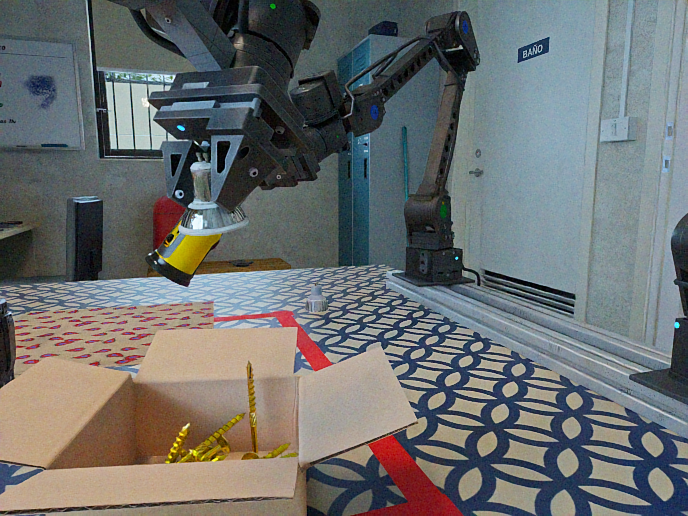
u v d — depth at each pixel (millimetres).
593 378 604
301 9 367
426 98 2960
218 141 315
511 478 427
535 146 2400
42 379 386
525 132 2461
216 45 326
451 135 1092
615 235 1865
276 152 326
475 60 1093
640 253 1756
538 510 386
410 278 1090
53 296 1131
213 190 322
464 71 1112
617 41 1811
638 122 1749
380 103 823
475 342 794
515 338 755
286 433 458
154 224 2919
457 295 949
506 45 2561
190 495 234
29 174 2860
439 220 1029
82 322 913
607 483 420
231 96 315
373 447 478
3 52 2725
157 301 1079
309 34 380
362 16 3383
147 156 3116
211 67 335
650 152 1698
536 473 435
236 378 445
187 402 444
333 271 1444
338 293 1153
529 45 2398
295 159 678
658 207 1697
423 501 396
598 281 1952
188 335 501
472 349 761
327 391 396
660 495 404
